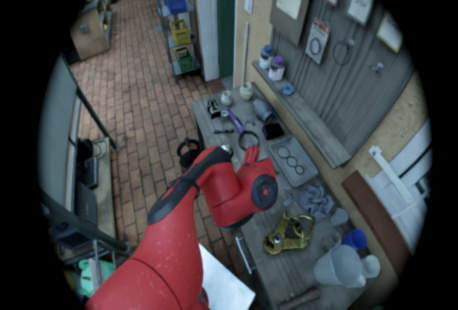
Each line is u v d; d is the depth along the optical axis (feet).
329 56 2.049
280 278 2.146
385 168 1.766
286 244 2.246
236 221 1.345
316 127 2.413
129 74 8.808
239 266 4.664
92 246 4.093
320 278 2.142
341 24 1.757
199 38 7.414
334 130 2.335
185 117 7.324
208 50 7.546
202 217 5.300
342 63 1.916
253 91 3.930
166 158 6.294
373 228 1.989
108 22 11.410
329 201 2.481
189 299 0.682
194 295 0.718
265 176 1.267
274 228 2.462
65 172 3.139
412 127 1.435
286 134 3.332
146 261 0.663
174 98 7.905
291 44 2.585
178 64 8.466
